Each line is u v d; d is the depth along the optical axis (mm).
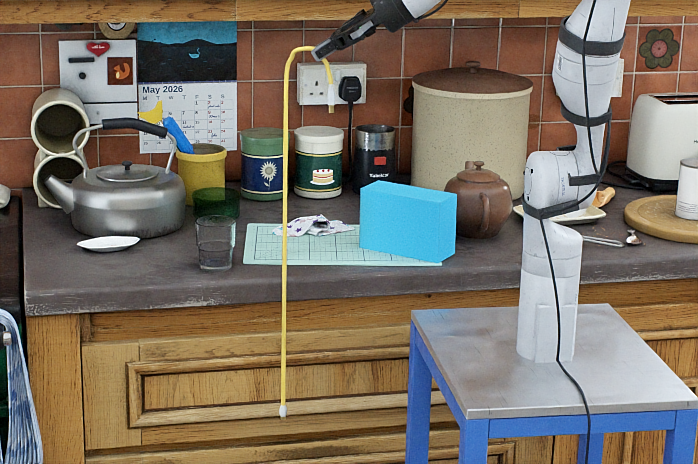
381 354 2535
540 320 2155
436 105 2847
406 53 3039
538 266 2140
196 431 2503
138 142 2965
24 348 2657
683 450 2078
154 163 2986
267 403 2523
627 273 2576
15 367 2309
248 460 2544
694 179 2727
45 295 2338
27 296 2332
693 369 2703
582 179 2087
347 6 2679
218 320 2493
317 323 2539
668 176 3001
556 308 2152
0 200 2812
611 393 2070
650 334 2648
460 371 2137
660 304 2649
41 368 2401
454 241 2556
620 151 3227
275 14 2652
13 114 2887
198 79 2951
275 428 2537
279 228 2679
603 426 2046
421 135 2900
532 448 2673
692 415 2062
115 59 2877
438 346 2233
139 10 2592
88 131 2758
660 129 2976
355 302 2543
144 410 2476
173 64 2929
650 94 3087
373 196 2543
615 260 2568
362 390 2562
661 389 2088
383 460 2603
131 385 2443
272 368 2508
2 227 2719
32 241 2590
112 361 2427
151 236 2618
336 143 2882
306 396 2540
